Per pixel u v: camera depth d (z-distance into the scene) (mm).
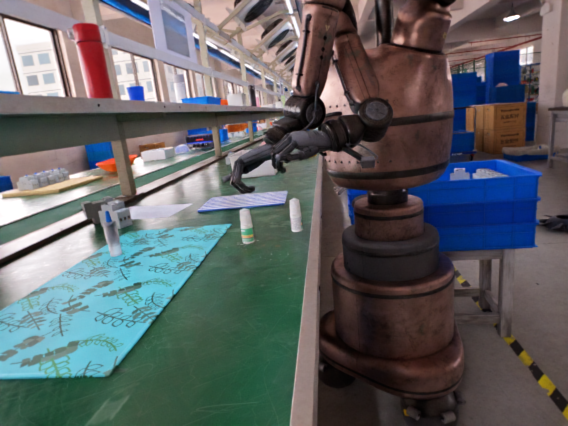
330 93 1060
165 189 1621
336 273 1239
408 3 971
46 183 2001
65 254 867
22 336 518
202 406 359
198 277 660
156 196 1478
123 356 448
